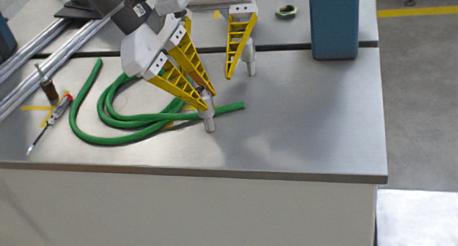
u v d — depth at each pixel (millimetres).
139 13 563
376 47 793
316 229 699
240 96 733
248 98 725
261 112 694
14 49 1004
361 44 795
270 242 748
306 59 777
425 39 2131
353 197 632
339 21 709
